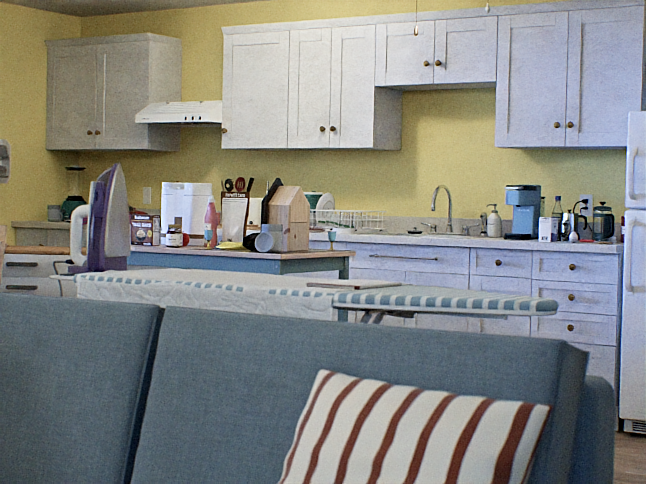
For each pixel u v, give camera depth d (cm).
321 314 259.3
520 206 646.4
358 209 741.8
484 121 694.2
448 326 644.4
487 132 693.3
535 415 187.5
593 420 206.9
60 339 252.7
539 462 192.9
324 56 715.1
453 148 705.4
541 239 617.6
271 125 738.0
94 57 816.8
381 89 703.2
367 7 735.9
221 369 228.1
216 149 801.7
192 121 754.5
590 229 658.3
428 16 675.4
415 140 719.1
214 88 801.8
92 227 317.5
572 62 630.4
